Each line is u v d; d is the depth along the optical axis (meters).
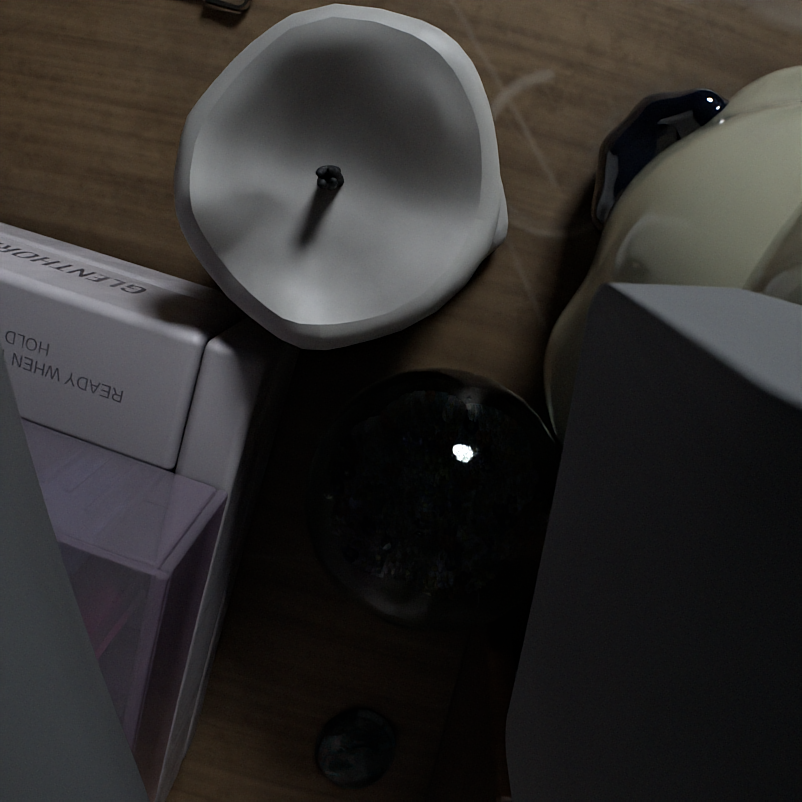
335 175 0.150
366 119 0.151
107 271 0.205
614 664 0.052
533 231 0.222
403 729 0.277
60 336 0.176
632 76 0.207
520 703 0.081
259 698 0.277
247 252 0.163
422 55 0.141
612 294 0.053
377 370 0.238
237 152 0.155
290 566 0.260
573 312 0.193
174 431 0.182
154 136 0.220
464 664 0.254
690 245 0.141
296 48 0.143
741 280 0.134
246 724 0.282
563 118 0.212
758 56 0.202
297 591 0.262
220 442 0.181
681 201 0.145
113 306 0.175
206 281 0.233
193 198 0.154
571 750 0.062
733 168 0.138
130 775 0.057
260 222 0.161
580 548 0.061
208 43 0.211
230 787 0.292
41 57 0.214
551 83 0.209
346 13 0.140
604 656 0.054
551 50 0.206
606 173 0.198
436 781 0.261
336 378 0.239
